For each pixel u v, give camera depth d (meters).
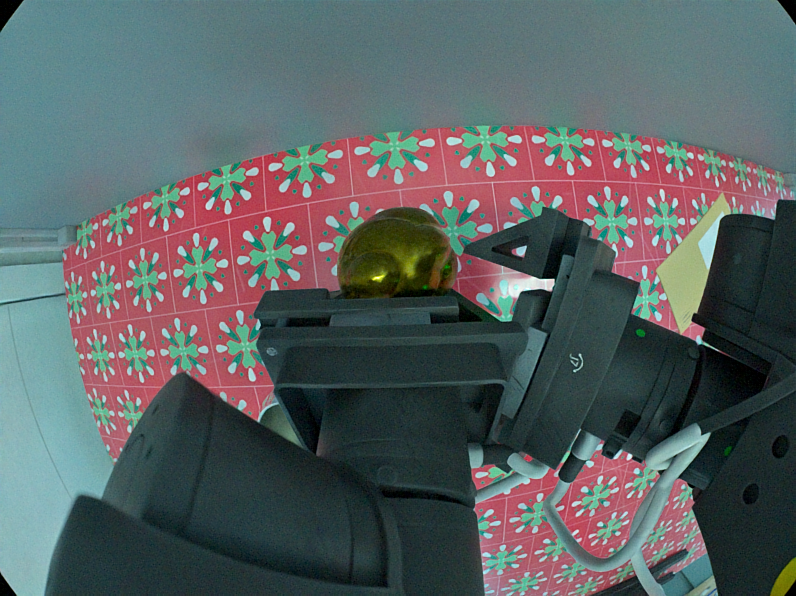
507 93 0.237
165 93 0.151
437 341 0.118
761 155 0.255
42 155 0.133
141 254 0.336
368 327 0.121
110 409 0.367
